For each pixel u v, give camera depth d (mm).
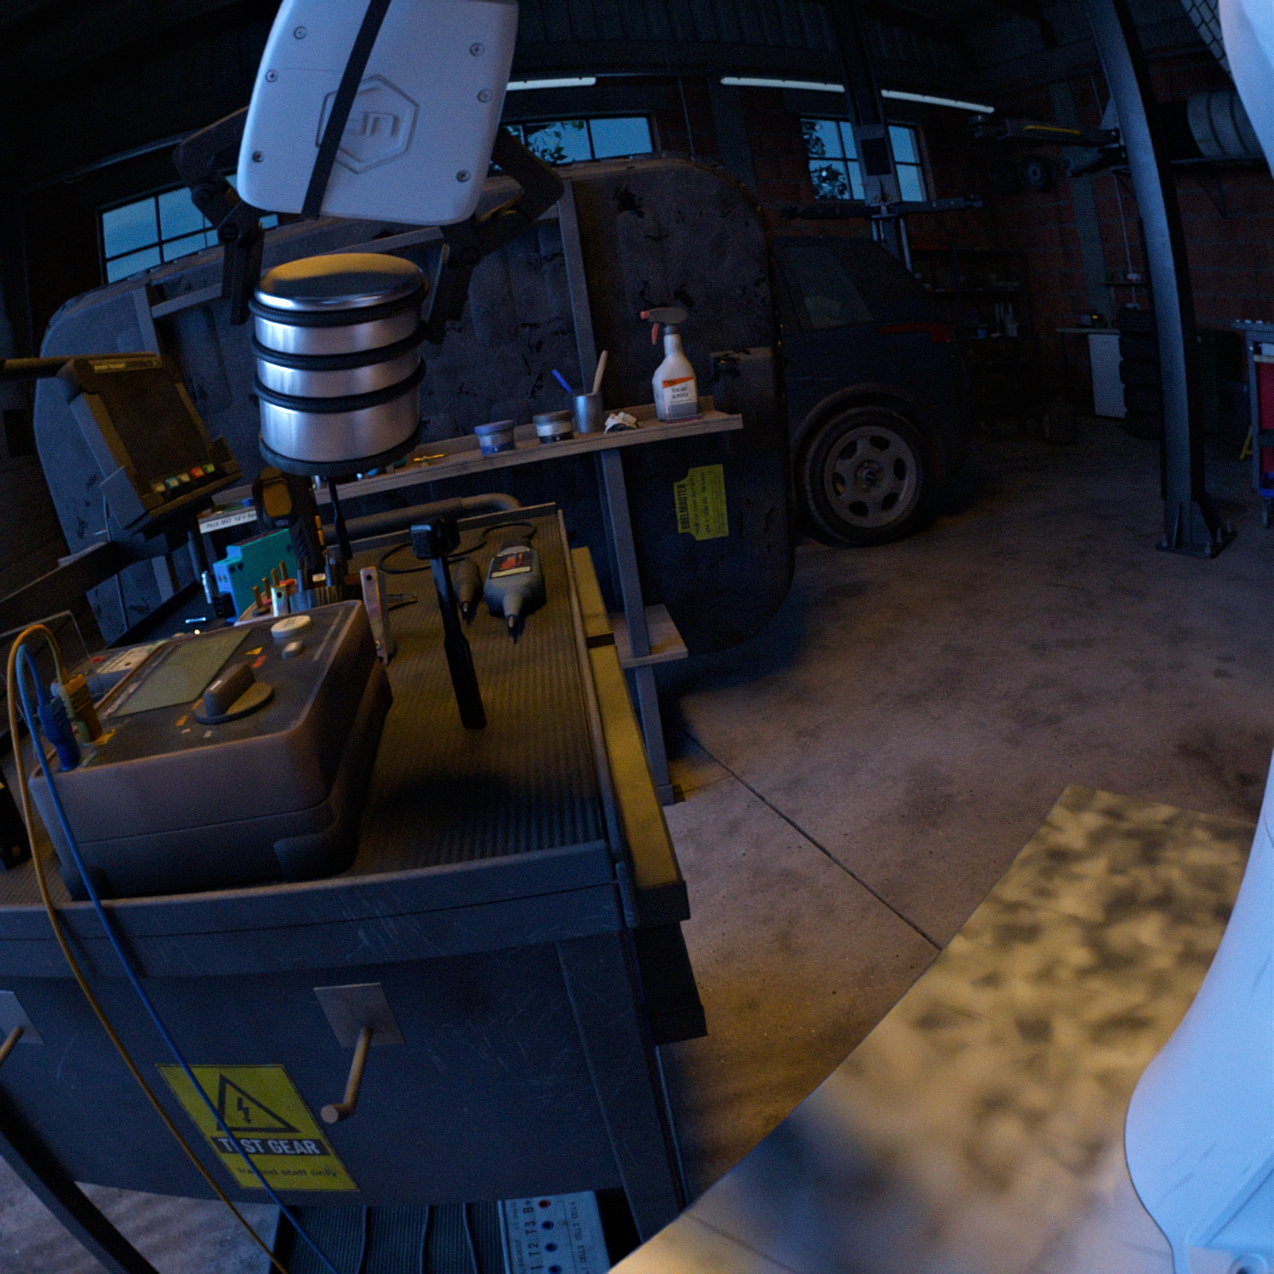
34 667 318
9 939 320
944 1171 252
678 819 1981
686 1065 1250
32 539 4926
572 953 353
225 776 336
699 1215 257
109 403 692
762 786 2062
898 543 3921
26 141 4830
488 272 1862
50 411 1820
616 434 1754
